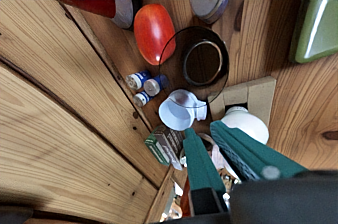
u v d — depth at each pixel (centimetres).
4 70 16.2
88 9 12.8
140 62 22.4
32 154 17.3
